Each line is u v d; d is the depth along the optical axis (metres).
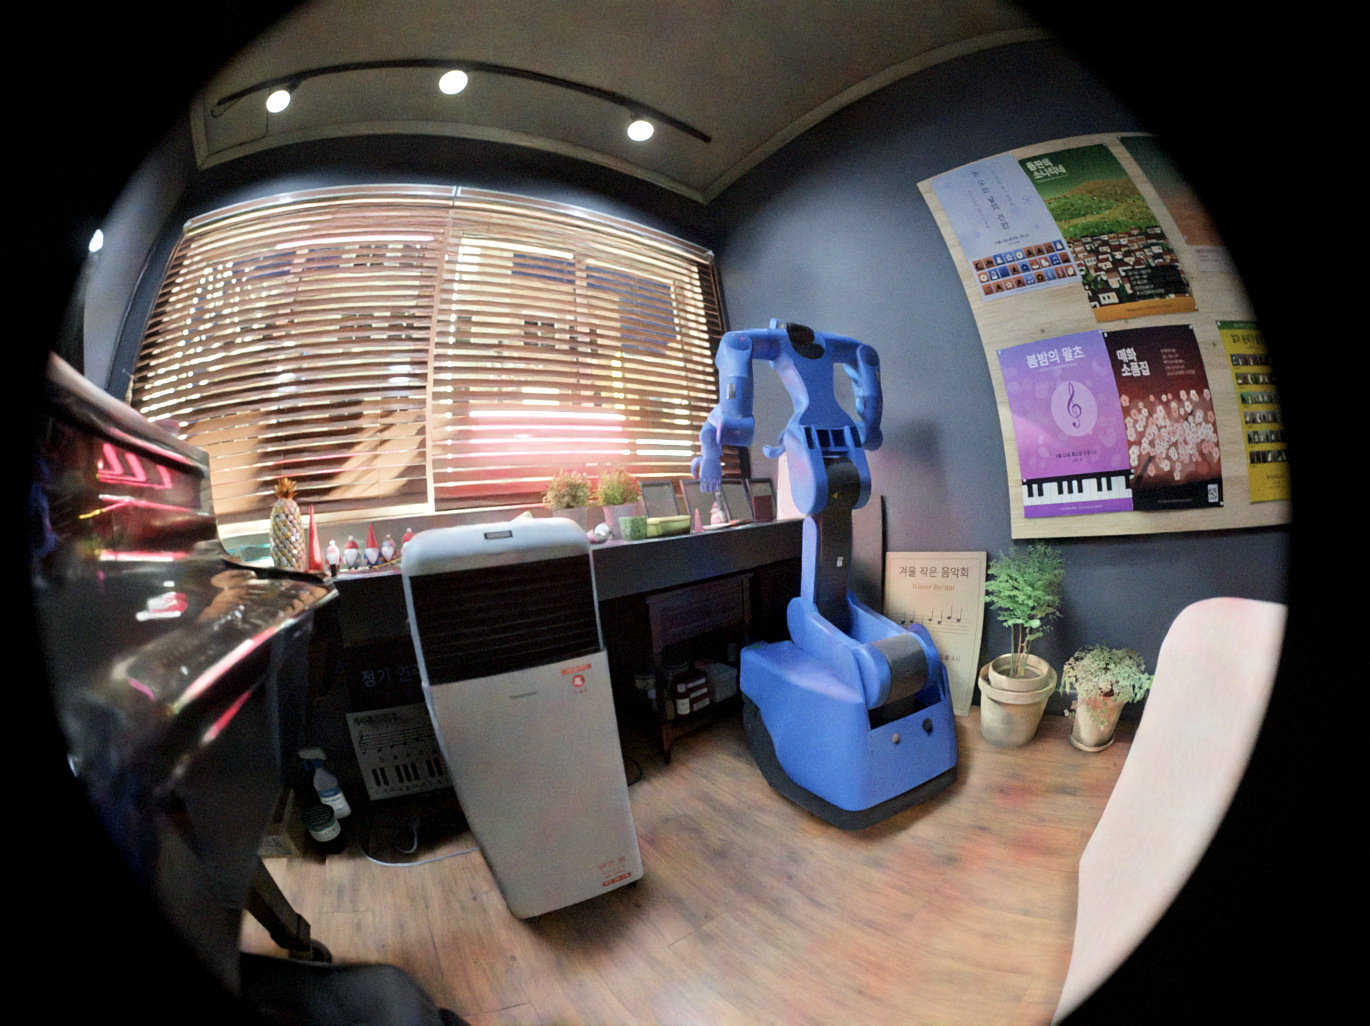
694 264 1.803
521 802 0.511
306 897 0.336
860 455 0.998
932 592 1.200
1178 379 0.301
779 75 0.906
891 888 0.473
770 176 1.507
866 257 1.239
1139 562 0.536
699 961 0.406
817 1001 0.257
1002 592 0.857
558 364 1.364
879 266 1.204
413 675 1.025
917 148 0.843
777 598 1.437
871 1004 0.209
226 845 0.054
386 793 0.825
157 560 0.162
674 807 0.919
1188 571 0.345
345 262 0.872
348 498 0.956
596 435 1.449
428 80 0.673
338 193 0.768
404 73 0.566
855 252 1.273
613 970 0.389
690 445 1.717
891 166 0.981
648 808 0.923
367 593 0.681
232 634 0.147
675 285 1.710
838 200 1.252
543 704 0.546
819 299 1.481
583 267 1.532
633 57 0.831
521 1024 0.229
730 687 1.338
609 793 0.592
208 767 0.072
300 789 0.741
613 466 1.501
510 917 0.505
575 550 0.585
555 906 0.511
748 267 1.780
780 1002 0.276
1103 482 0.637
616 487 1.356
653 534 1.253
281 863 0.394
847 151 1.111
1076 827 0.322
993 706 0.815
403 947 0.334
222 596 0.194
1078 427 0.688
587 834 0.564
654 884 0.632
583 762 0.572
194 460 0.266
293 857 0.440
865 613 1.021
